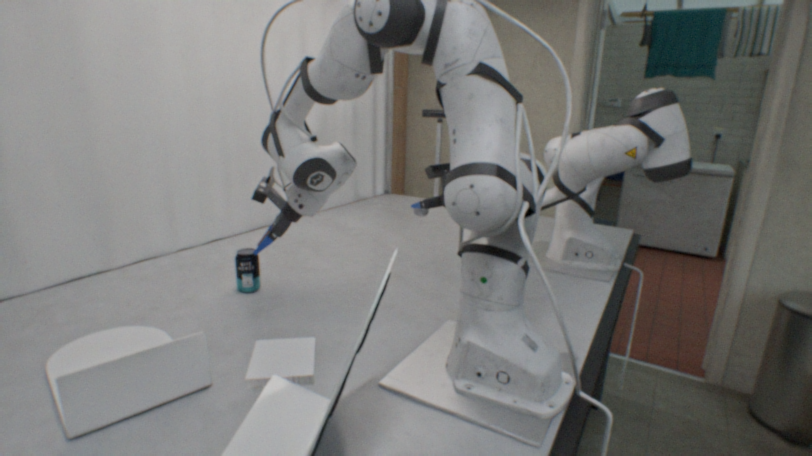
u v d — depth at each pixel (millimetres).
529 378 712
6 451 595
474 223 640
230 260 1345
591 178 1062
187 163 1387
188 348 711
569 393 743
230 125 1503
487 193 618
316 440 523
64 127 1092
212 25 1387
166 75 1292
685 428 1928
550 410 701
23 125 1017
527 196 671
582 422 705
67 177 1117
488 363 740
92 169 1157
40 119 1049
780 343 1867
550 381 721
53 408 684
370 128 2195
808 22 1796
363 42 789
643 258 4165
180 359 705
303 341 872
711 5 4176
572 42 2281
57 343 864
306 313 1030
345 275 1262
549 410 701
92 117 1135
